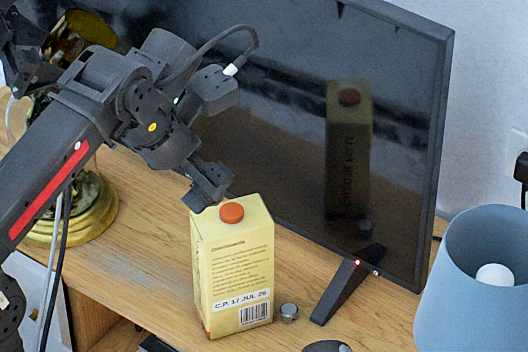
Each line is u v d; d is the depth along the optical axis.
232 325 1.802
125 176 2.028
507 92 1.797
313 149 1.766
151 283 1.877
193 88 1.512
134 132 1.441
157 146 1.477
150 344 2.008
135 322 1.846
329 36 1.631
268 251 1.735
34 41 1.752
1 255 1.295
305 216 1.856
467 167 1.920
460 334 1.508
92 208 1.926
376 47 1.596
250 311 1.798
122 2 1.817
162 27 1.799
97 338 2.017
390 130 1.663
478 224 1.573
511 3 1.709
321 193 1.808
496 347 1.503
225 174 1.514
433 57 1.554
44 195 1.323
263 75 1.739
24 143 1.331
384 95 1.635
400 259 1.793
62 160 1.325
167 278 1.885
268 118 1.782
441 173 1.957
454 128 1.890
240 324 1.807
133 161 2.052
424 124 1.624
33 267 1.893
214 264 1.711
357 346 1.810
